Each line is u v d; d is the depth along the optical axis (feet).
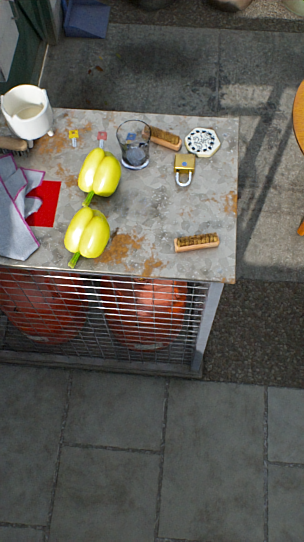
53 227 3.817
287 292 7.138
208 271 3.657
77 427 6.457
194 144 4.058
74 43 9.075
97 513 6.061
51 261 3.706
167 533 5.966
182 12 9.341
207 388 6.627
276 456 6.284
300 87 6.590
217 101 8.518
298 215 7.624
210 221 3.818
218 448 6.332
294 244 7.434
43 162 4.052
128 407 6.545
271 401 6.550
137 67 8.830
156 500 6.108
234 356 6.788
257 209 7.675
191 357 6.574
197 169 4.004
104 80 8.724
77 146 4.109
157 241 3.758
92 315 6.924
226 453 6.308
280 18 9.244
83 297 6.136
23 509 6.090
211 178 3.969
